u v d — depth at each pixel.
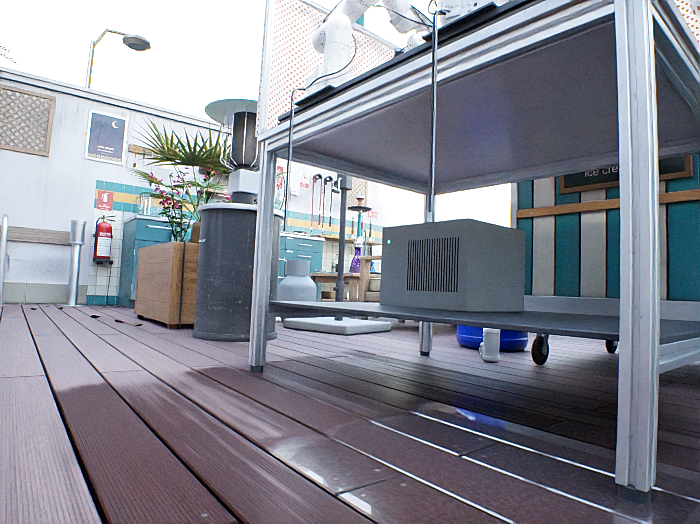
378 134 1.406
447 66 0.925
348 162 1.722
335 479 0.655
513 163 1.641
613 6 0.670
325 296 6.078
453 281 1.347
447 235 1.378
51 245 4.288
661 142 1.330
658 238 0.634
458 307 1.326
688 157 1.419
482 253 1.362
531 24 0.778
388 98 1.052
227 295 2.204
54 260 4.301
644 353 0.607
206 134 5.304
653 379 0.617
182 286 2.632
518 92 1.061
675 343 0.685
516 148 1.471
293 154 1.560
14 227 4.080
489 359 1.871
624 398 0.621
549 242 1.795
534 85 1.020
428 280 1.421
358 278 3.785
